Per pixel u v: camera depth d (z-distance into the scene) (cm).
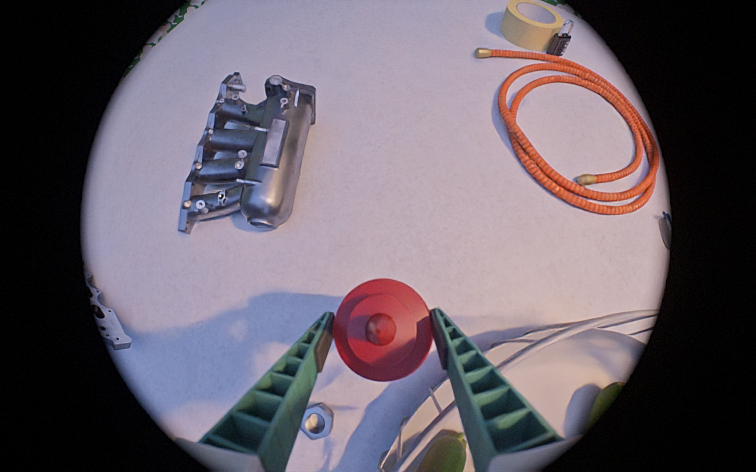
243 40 49.4
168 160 38.7
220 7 57.6
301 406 8.0
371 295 11.9
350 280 30.0
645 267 27.8
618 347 23.2
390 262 30.5
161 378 26.9
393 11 49.3
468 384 7.3
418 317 12.3
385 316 10.9
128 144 41.3
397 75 41.7
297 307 29.3
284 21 50.8
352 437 24.1
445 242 30.9
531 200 32.2
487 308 27.9
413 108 38.8
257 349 27.8
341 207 33.5
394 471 13.0
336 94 40.9
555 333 15.2
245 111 33.2
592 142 34.9
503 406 7.1
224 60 47.3
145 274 31.8
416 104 39.1
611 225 30.2
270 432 5.9
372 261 30.7
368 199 33.7
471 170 34.3
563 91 38.8
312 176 35.5
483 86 39.8
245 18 53.2
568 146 34.8
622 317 14.6
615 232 29.8
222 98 33.9
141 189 37.1
